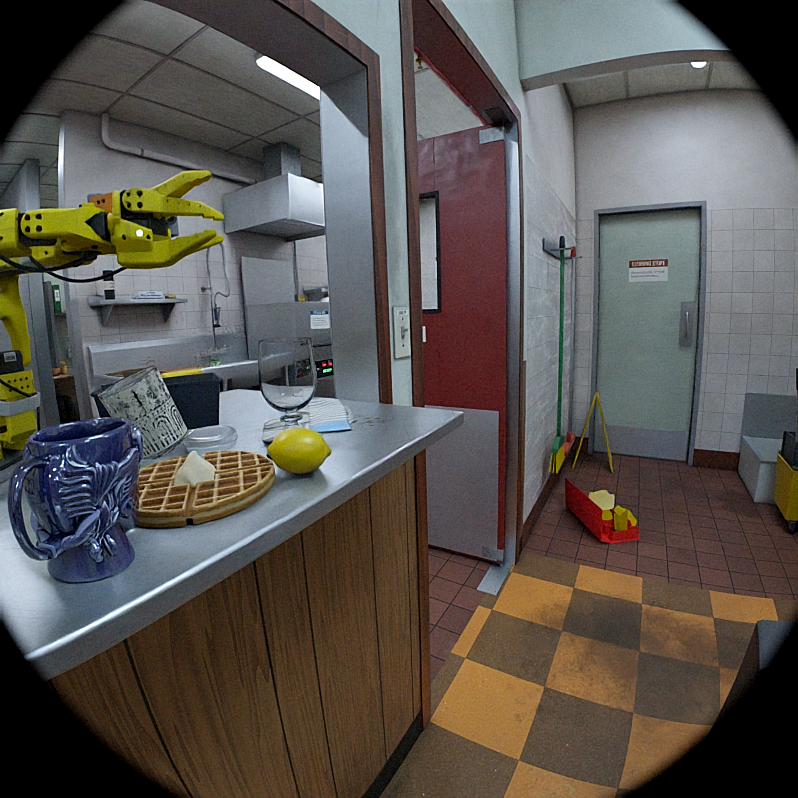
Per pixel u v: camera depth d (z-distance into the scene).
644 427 3.318
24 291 3.261
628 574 1.865
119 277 3.013
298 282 4.721
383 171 0.822
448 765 1.046
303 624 0.691
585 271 3.311
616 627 1.536
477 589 1.849
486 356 1.880
